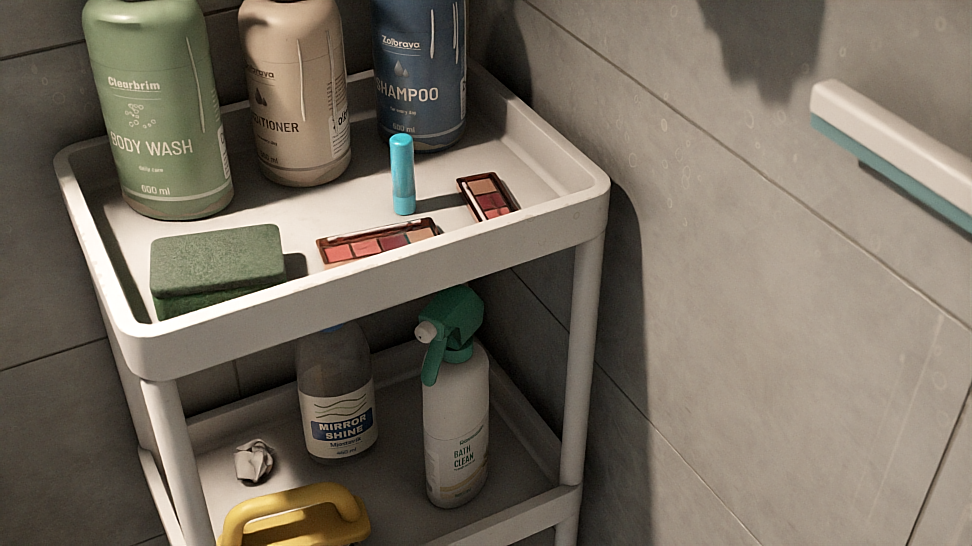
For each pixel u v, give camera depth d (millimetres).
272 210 862
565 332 1022
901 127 530
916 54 543
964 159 506
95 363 1021
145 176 823
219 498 1065
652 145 791
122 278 792
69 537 1129
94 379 1031
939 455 614
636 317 890
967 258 553
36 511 1087
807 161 643
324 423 1057
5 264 917
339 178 900
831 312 665
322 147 867
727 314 769
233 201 873
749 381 768
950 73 527
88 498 1112
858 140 549
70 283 959
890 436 648
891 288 610
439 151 934
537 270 1038
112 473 1109
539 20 887
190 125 798
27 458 1044
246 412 1120
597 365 982
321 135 860
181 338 695
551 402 1102
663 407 894
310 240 830
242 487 1076
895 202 588
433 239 765
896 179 542
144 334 684
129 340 689
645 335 885
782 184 671
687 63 722
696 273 789
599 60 822
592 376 998
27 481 1060
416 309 1191
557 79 890
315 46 813
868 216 610
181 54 764
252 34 806
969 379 576
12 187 881
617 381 955
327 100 846
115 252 818
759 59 655
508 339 1157
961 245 554
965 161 505
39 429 1032
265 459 1082
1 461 1031
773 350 731
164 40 752
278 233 784
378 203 870
